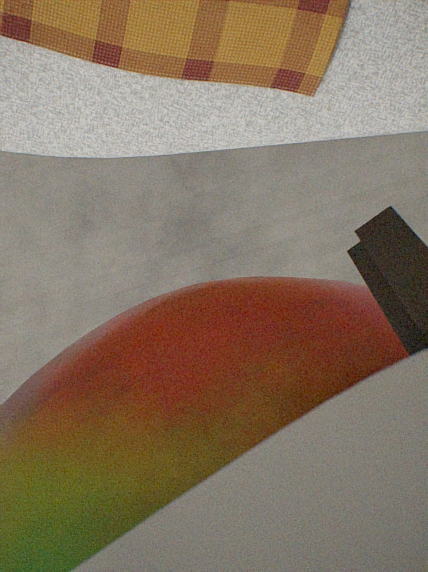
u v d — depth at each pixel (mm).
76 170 1458
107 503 115
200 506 59
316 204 1461
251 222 1478
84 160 1451
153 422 121
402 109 491
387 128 497
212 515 57
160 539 58
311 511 51
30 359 1598
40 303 1554
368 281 111
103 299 1545
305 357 130
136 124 501
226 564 51
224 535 54
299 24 474
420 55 479
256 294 144
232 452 118
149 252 1508
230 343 132
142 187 1464
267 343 131
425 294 95
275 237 1486
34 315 1564
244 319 137
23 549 115
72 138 506
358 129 497
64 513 116
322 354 130
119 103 497
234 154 1435
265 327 135
